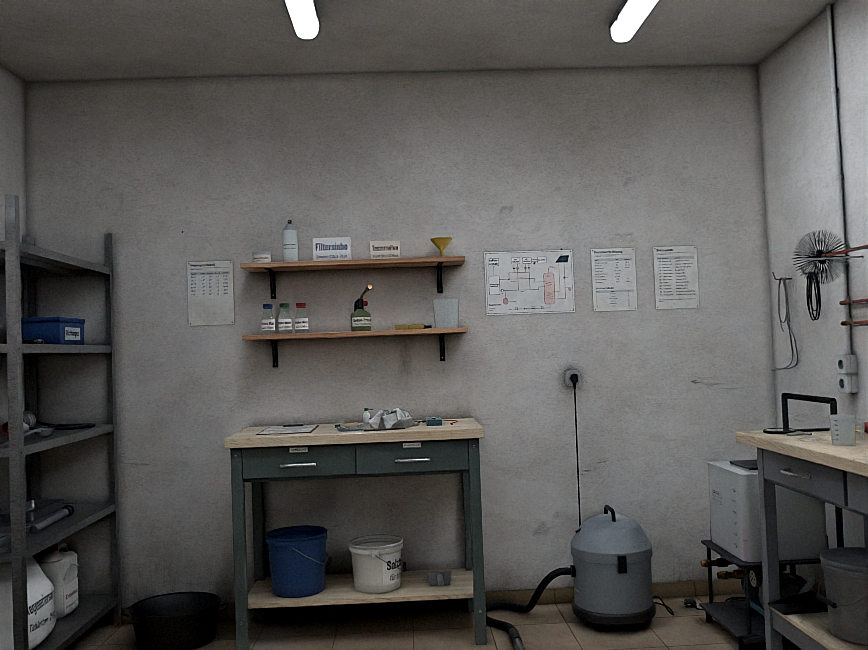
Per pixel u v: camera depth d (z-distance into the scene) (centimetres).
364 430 327.2
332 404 370.9
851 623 244.6
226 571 366.2
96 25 311.7
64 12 298.7
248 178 373.2
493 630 338.4
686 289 378.8
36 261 329.6
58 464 365.0
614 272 377.8
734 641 314.9
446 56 359.5
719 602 340.2
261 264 352.0
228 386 369.3
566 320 376.6
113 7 296.1
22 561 271.9
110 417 365.4
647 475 375.3
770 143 374.5
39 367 366.2
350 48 346.0
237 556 319.6
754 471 310.7
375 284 373.7
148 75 368.6
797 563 302.8
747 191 382.2
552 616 353.1
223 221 372.1
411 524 370.2
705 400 377.8
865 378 303.4
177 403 368.2
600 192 379.5
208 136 373.2
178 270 370.5
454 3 304.7
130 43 330.8
